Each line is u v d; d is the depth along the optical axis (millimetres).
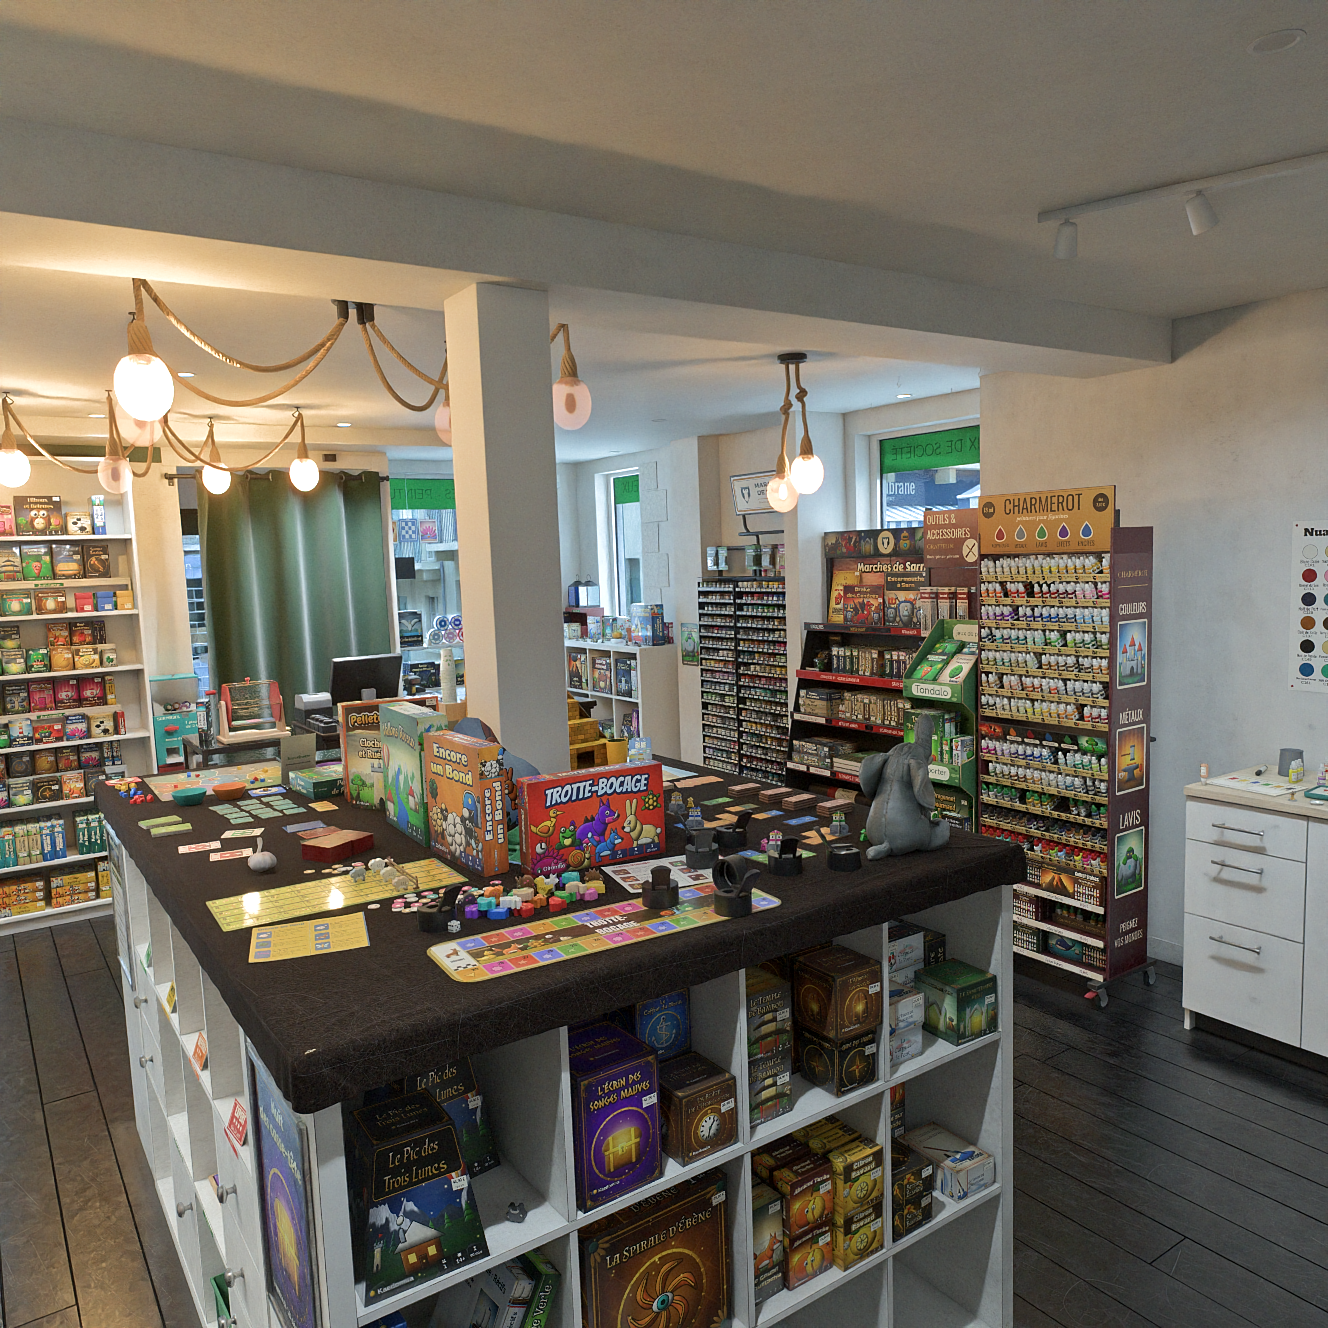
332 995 1548
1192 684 4157
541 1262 1679
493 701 2661
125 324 3240
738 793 2702
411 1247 1494
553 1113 1634
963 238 2897
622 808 2167
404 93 1876
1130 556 3798
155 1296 2570
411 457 7614
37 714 5311
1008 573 4118
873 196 2522
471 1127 1757
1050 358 3884
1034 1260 2578
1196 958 3679
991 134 2165
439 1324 1740
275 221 2189
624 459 7988
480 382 2552
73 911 5368
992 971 2217
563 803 2099
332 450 6155
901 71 1862
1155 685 4286
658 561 7723
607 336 3680
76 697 5414
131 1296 2569
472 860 2136
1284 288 3635
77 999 4383
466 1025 1479
